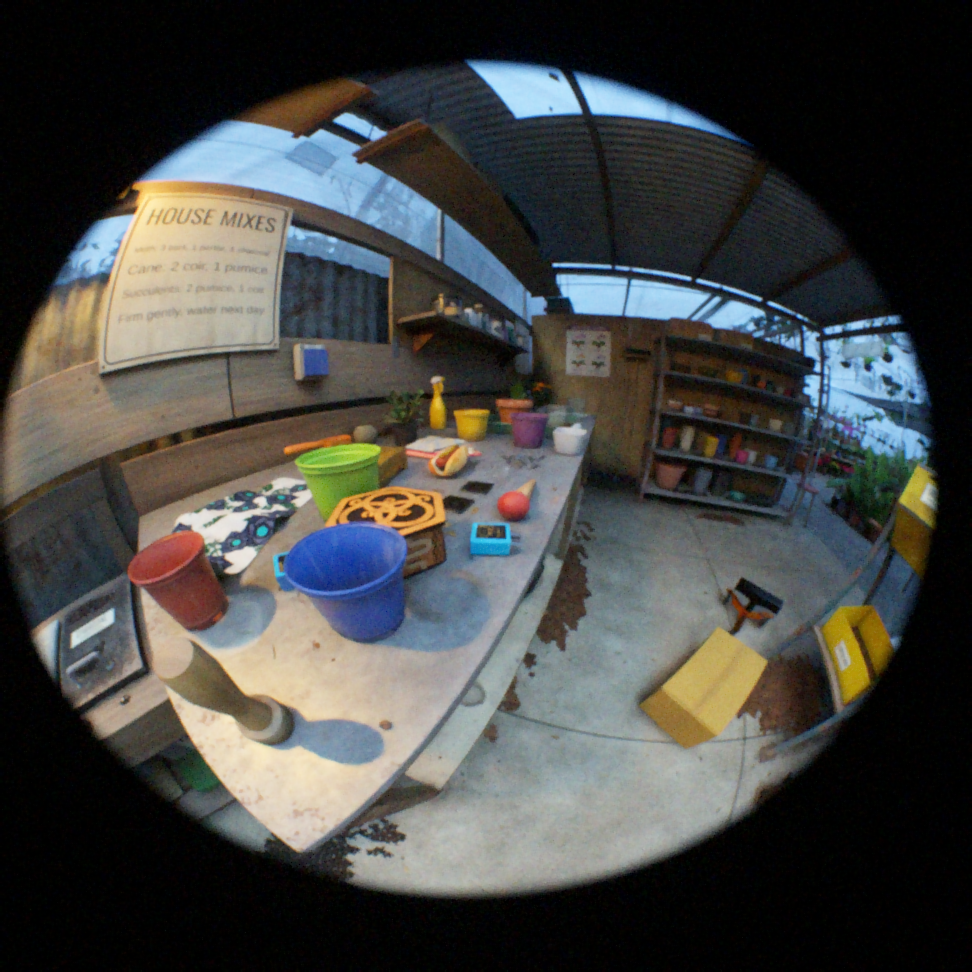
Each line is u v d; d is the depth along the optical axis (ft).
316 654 0.505
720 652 1.766
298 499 1.420
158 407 1.111
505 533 0.971
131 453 1.108
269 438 2.021
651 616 3.219
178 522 0.896
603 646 2.869
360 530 0.698
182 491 1.362
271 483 1.562
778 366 4.145
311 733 0.292
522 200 3.341
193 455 1.417
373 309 3.099
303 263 1.958
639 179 1.634
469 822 0.728
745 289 3.755
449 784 1.203
